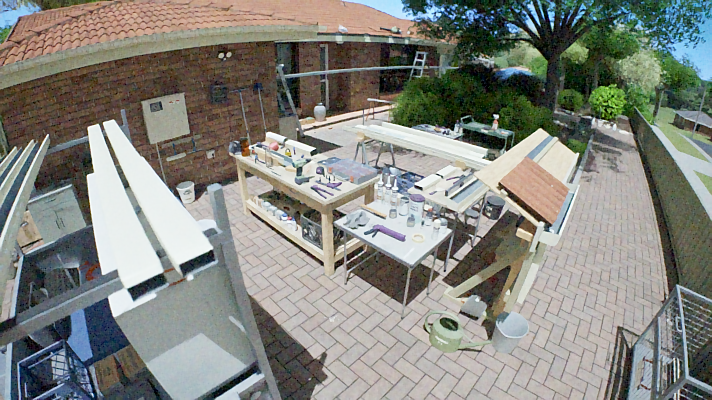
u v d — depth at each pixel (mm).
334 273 3039
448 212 4109
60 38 2390
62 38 2460
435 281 2938
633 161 6617
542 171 2076
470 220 3929
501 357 2117
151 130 3607
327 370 2079
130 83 3285
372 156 5959
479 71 9258
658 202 4465
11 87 2161
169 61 3555
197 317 934
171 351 888
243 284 953
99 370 1238
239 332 1101
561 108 13008
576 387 1776
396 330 2416
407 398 1874
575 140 7636
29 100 2378
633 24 3065
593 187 4964
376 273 3044
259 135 5092
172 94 3689
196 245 683
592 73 14866
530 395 1793
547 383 1854
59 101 2673
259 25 3779
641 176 5646
